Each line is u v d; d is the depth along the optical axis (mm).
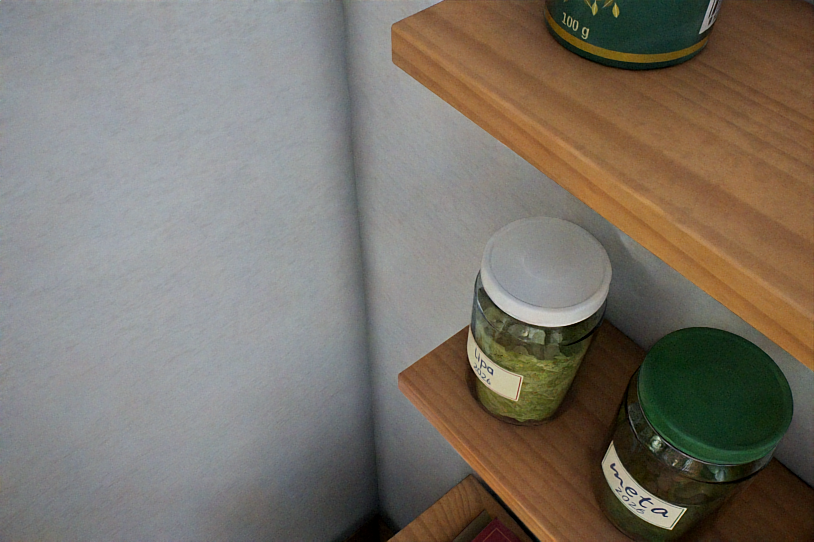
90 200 654
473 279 773
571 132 298
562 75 322
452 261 790
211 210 757
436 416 565
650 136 297
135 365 826
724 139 296
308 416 1166
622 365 592
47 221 638
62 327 723
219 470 1088
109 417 852
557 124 301
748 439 398
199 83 654
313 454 1262
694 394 415
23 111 565
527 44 337
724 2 359
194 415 960
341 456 1343
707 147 293
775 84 318
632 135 297
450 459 1113
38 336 710
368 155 821
